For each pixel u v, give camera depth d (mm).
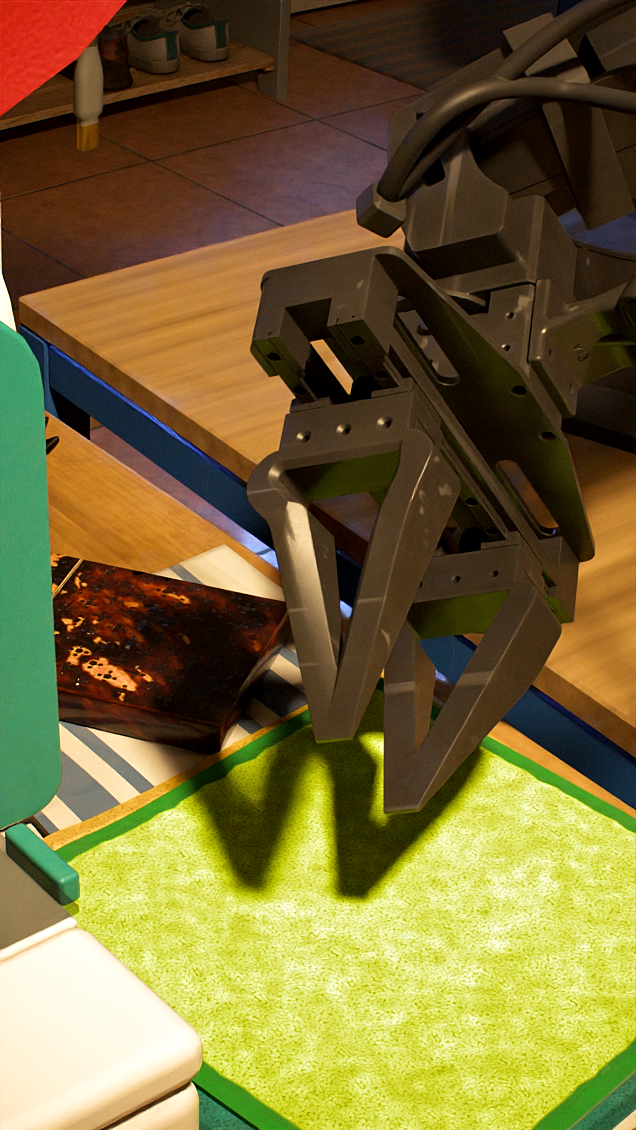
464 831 639
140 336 1078
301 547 545
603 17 647
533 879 621
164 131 3278
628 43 636
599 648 854
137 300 1115
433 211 613
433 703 704
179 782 660
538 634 592
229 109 3380
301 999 571
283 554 545
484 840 635
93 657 697
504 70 598
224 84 3488
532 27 643
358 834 635
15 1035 458
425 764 567
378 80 3544
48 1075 449
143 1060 456
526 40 596
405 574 535
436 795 653
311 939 594
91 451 847
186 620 719
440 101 594
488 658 581
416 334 607
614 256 1001
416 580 540
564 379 596
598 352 596
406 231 614
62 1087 446
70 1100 444
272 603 731
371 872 621
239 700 686
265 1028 558
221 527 2251
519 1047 560
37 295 1115
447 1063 554
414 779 565
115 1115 453
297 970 582
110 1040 459
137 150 3201
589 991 580
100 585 735
